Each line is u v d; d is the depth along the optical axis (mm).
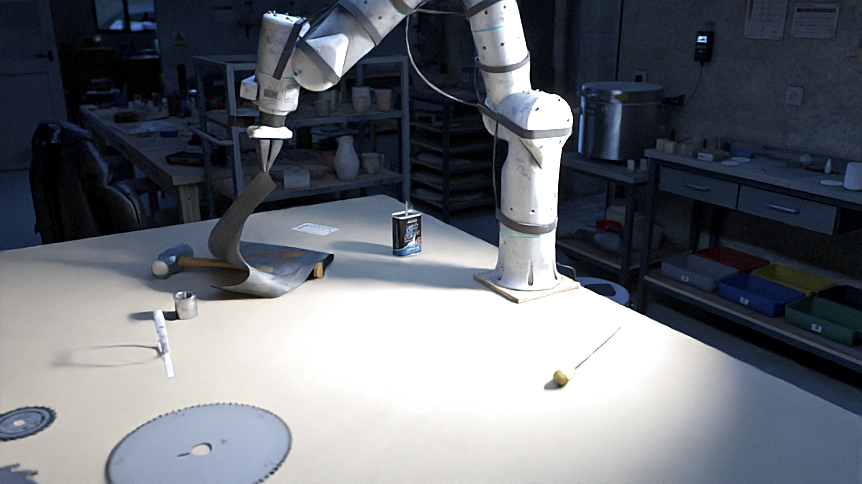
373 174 3412
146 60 10314
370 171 3407
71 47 10104
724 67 3746
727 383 1255
